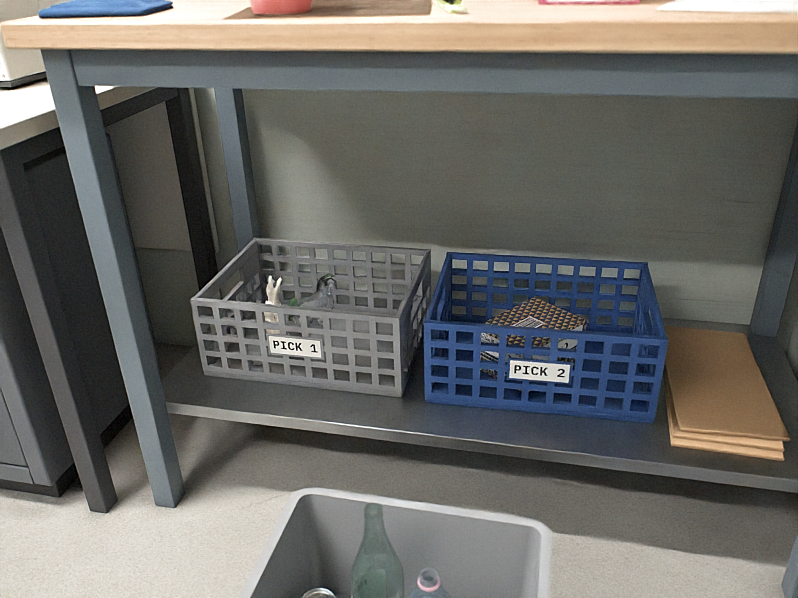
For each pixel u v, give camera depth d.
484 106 1.458
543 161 1.483
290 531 1.072
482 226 1.582
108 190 1.106
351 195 1.620
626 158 1.442
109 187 1.108
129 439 1.589
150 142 1.641
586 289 1.595
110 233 1.121
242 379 1.384
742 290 1.514
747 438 1.164
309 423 1.269
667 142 1.409
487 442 1.198
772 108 1.338
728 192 1.427
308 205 1.657
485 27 0.823
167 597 1.209
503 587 1.101
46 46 0.962
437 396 1.287
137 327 1.215
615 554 1.262
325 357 1.425
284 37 0.882
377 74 0.912
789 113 1.335
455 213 1.582
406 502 1.085
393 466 1.484
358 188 1.608
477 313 1.591
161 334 1.944
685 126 1.388
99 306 1.470
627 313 1.454
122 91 1.291
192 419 1.648
